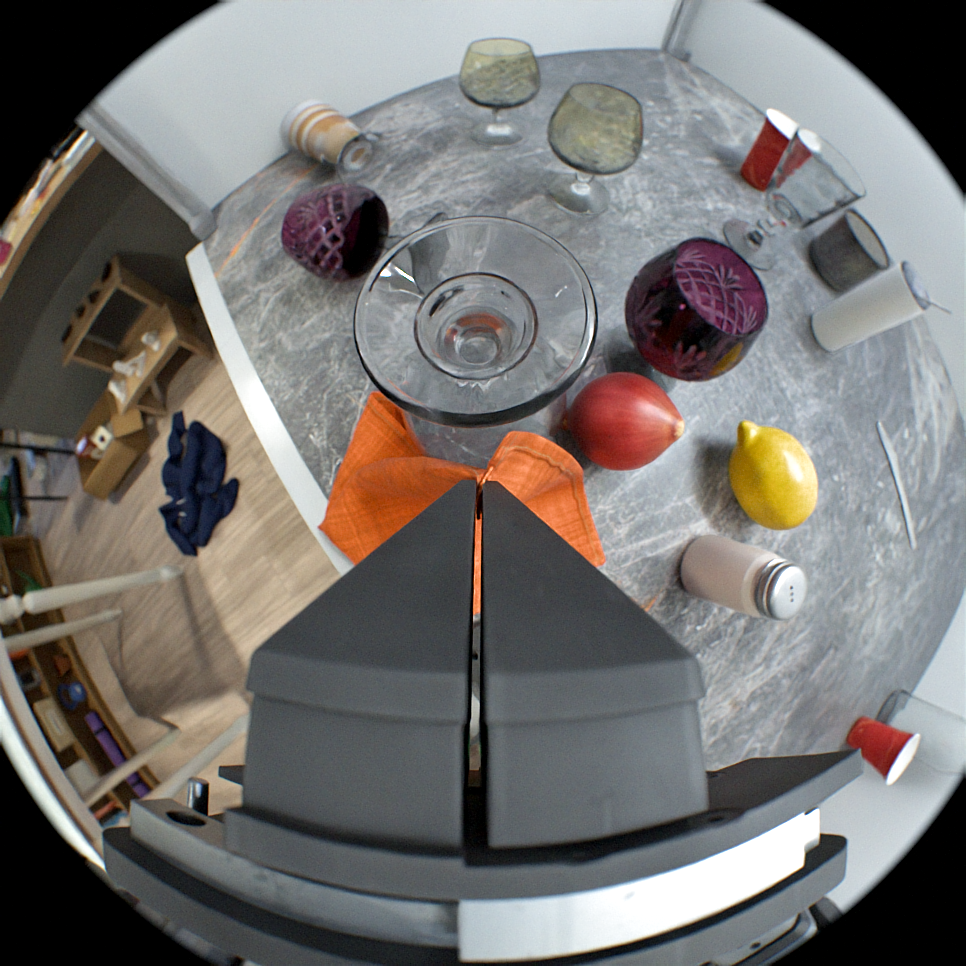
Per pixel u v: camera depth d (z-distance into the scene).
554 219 0.285
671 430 0.206
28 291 0.362
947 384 0.276
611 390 0.214
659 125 0.290
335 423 0.280
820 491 0.275
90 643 1.057
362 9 0.136
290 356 0.283
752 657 0.271
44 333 0.525
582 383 0.280
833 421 0.277
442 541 0.068
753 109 0.294
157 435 1.081
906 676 0.263
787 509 0.210
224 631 1.057
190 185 0.236
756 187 0.283
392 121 0.292
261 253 0.287
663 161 0.287
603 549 0.276
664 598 0.274
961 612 0.248
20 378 0.511
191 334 0.987
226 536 1.067
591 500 0.277
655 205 0.285
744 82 0.261
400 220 0.286
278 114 0.230
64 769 0.532
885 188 0.200
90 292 0.576
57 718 0.655
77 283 0.540
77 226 0.393
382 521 0.264
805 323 0.280
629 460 0.221
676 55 0.293
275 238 0.287
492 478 0.128
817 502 0.275
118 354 0.881
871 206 0.253
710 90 0.295
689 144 0.289
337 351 0.282
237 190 0.292
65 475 1.085
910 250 0.233
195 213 0.265
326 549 0.280
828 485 0.275
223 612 1.059
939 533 0.270
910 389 0.277
